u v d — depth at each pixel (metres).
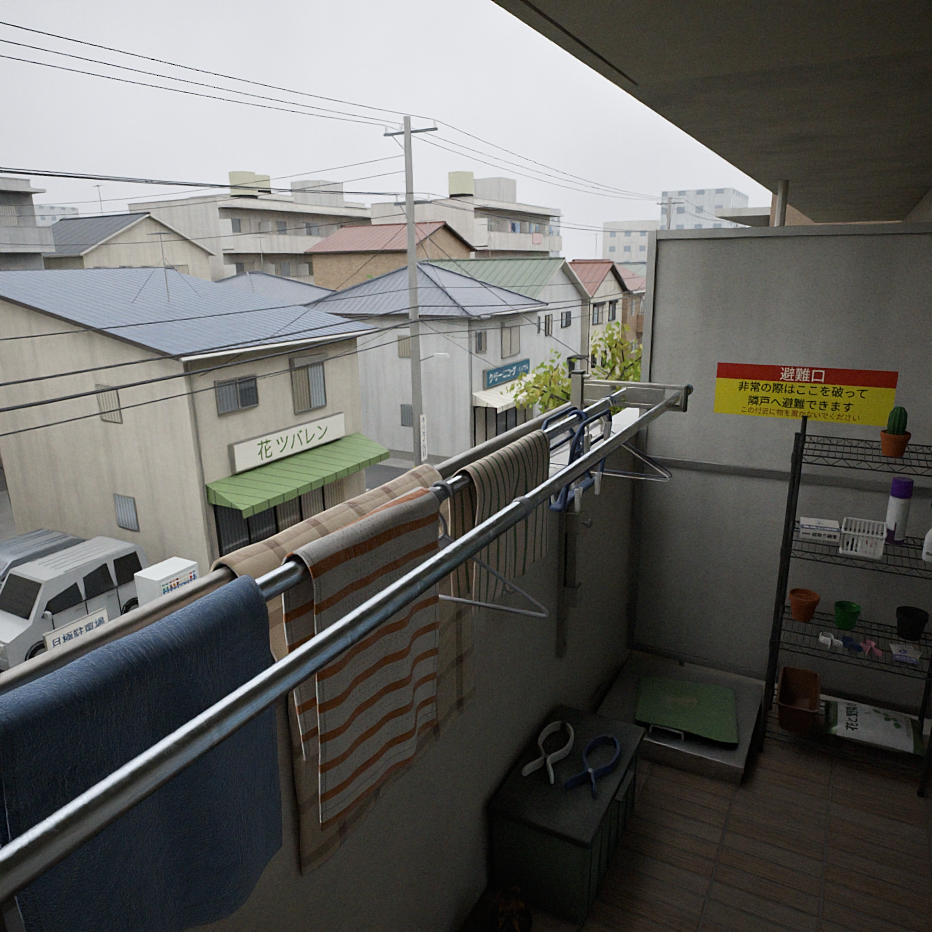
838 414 2.619
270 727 0.885
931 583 2.614
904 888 2.097
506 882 1.908
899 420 2.282
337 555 0.970
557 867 1.958
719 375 2.786
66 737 0.642
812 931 1.965
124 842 0.707
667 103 3.002
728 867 2.190
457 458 1.839
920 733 2.580
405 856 1.659
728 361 2.757
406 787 1.623
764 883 2.124
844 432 2.626
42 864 0.475
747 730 2.691
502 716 2.081
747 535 2.894
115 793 0.526
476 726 1.926
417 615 1.199
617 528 2.936
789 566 2.776
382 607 0.815
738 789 2.516
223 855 0.818
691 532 3.003
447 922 1.916
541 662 2.321
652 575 3.138
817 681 2.765
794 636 2.907
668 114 3.228
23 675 0.887
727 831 2.330
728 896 2.083
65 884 0.661
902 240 2.388
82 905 0.676
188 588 1.114
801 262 2.550
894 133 3.749
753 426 2.774
